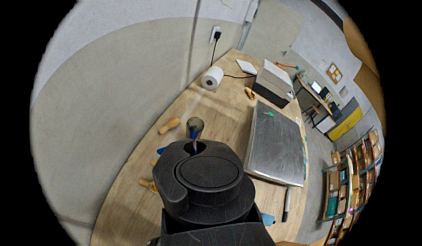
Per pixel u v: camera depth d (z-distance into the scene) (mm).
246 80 628
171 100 400
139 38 133
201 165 70
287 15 984
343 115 1471
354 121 1107
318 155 1654
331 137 2010
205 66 565
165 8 126
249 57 940
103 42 75
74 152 83
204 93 474
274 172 279
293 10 811
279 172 281
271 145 332
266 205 261
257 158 296
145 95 244
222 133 381
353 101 1034
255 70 747
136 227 158
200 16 240
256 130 353
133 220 168
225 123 407
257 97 552
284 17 1057
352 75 759
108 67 111
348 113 1255
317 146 1807
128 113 211
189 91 462
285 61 1888
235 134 390
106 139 165
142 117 273
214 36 406
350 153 1177
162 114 372
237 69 689
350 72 777
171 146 101
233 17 486
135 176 242
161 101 335
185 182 52
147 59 186
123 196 199
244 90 557
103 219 126
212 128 383
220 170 65
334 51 868
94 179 137
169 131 343
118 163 226
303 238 571
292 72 1978
